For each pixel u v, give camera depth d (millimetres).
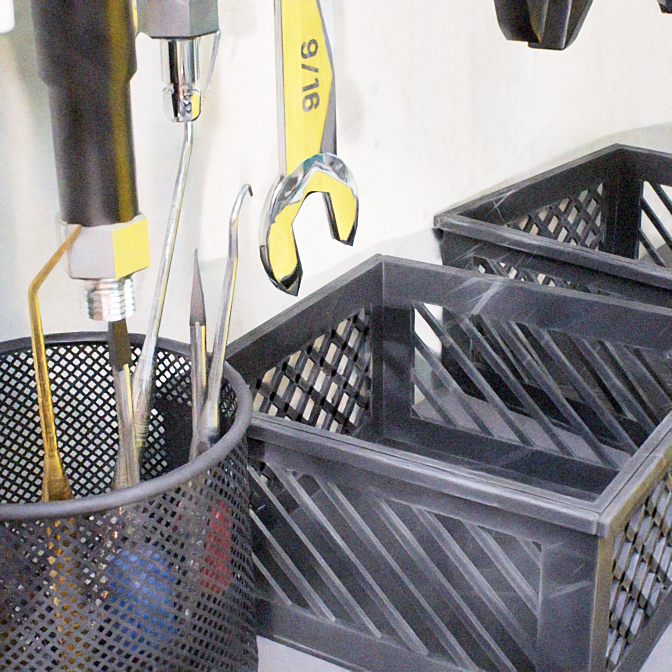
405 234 498
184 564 284
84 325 378
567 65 566
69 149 242
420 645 354
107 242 248
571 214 601
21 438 369
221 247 417
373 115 464
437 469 328
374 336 468
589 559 313
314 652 376
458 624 384
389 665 361
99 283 254
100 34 233
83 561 271
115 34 235
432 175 503
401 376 475
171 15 251
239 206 264
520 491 317
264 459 360
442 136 502
